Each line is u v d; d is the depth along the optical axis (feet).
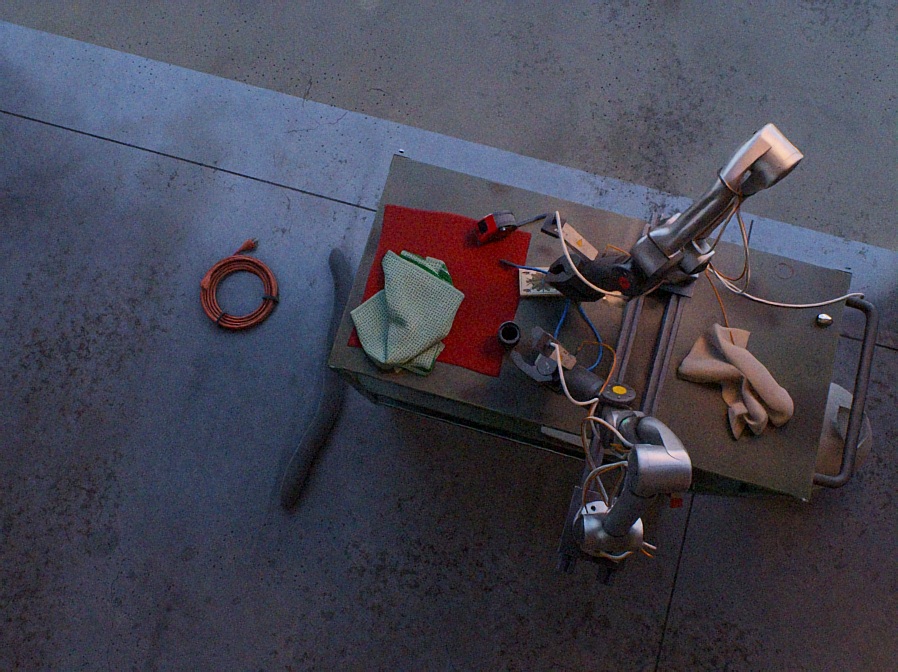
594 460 4.612
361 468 7.547
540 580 7.309
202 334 7.848
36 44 8.564
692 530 7.390
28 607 7.308
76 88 8.446
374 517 7.448
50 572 7.373
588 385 4.133
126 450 7.609
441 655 7.178
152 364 7.788
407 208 5.047
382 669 7.158
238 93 8.412
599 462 4.593
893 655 7.135
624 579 7.302
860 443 6.075
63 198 8.176
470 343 4.853
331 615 7.263
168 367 7.780
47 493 7.530
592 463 4.010
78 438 7.639
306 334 7.836
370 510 7.462
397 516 7.447
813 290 4.904
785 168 3.265
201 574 7.354
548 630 7.214
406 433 7.614
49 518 7.479
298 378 7.742
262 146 8.277
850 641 7.165
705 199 3.429
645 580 7.298
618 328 4.866
